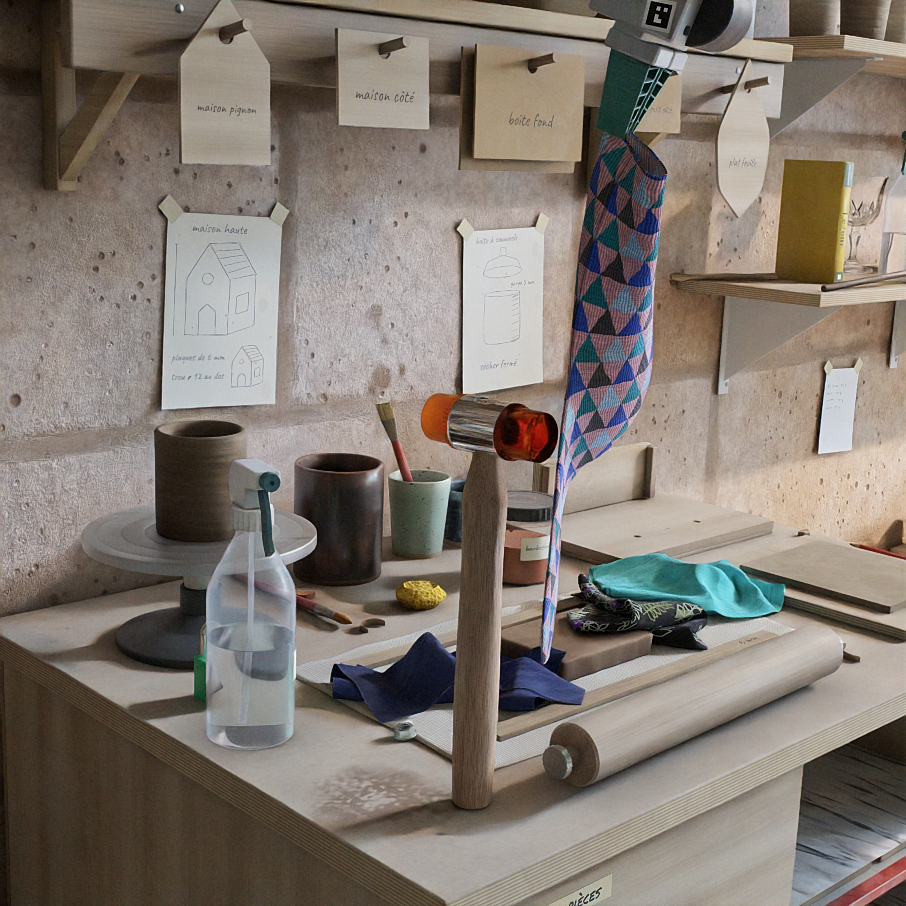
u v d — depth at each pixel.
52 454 1.431
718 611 1.454
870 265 2.357
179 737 1.134
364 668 1.266
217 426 1.348
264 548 1.083
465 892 0.917
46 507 1.437
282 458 1.636
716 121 2.085
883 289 2.015
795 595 1.529
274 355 1.594
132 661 1.294
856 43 1.853
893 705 1.286
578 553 1.670
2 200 1.346
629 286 0.908
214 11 1.166
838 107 2.300
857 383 2.500
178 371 1.511
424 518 1.636
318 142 1.588
